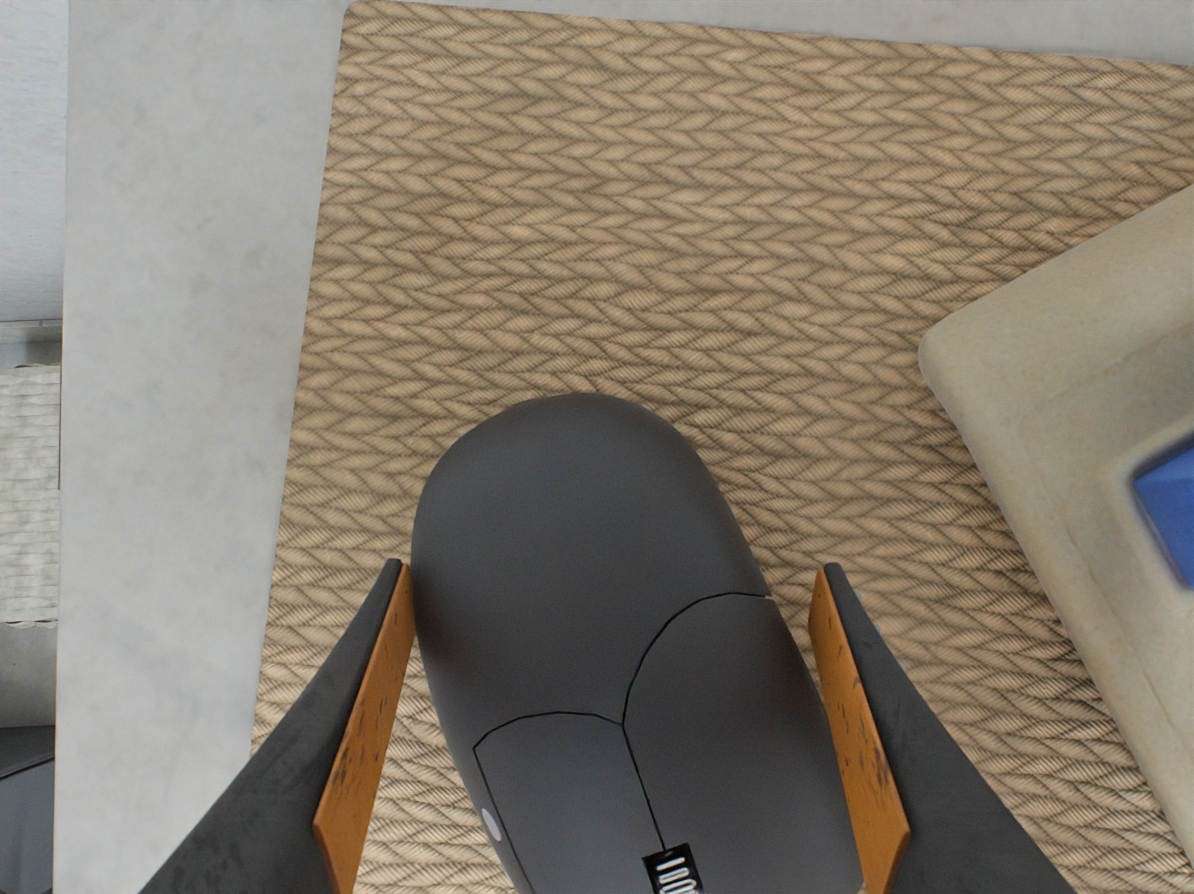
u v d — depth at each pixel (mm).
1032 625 195
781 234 205
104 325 207
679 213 205
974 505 198
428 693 194
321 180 210
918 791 123
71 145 211
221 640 199
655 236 205
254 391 205
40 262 863
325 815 121
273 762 126
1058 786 192
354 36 210
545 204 206
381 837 191
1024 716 193
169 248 209
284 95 212
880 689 140
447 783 192
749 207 205
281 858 114
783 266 204
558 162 207
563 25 210
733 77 209
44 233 790
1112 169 206
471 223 205
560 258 204
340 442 200
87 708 198
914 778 125
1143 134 207
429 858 191
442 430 200
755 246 204
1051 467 179
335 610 196
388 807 192
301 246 209
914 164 206
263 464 203
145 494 203
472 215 205
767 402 201
